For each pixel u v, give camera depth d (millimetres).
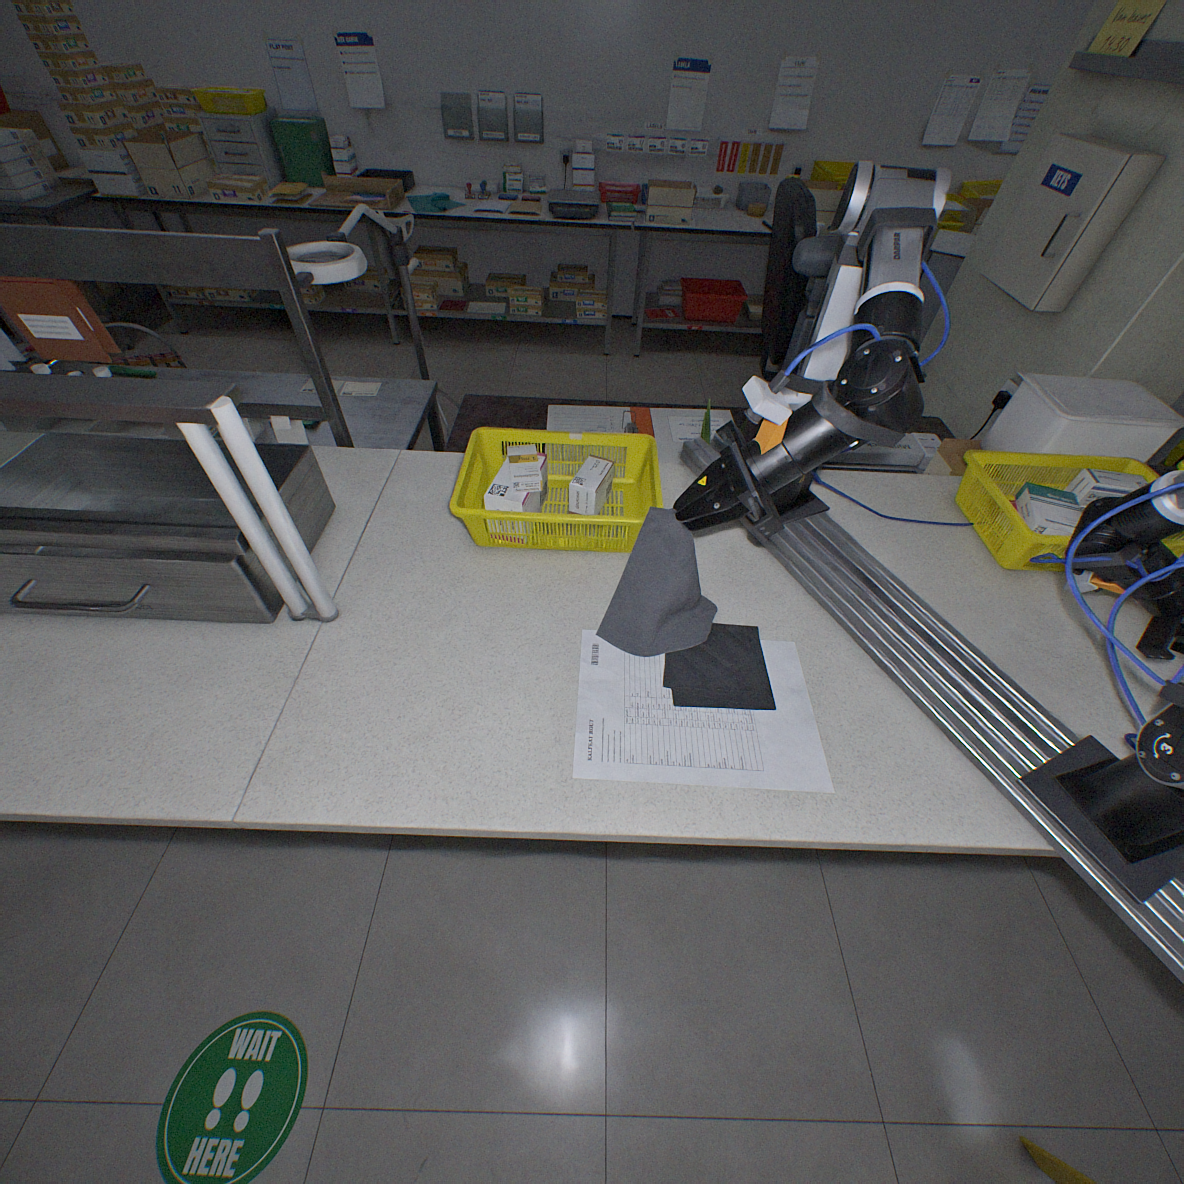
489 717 638
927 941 1358
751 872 1450
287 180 3238
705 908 1388
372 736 616
